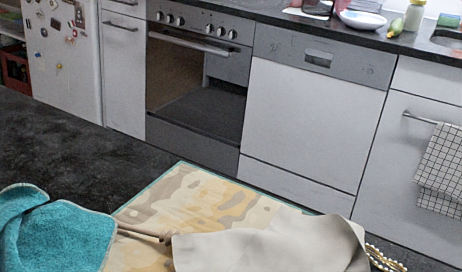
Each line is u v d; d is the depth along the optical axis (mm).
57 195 571
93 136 715
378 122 1658
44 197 505
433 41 1742
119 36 2063
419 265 523
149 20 1971
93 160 652
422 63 1441
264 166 1929
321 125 1711
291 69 1684
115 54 2120
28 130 711
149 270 472
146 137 2232
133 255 489
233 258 500
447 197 1539
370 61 1519
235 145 1995
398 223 1705
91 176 616
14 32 2548
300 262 490
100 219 511
